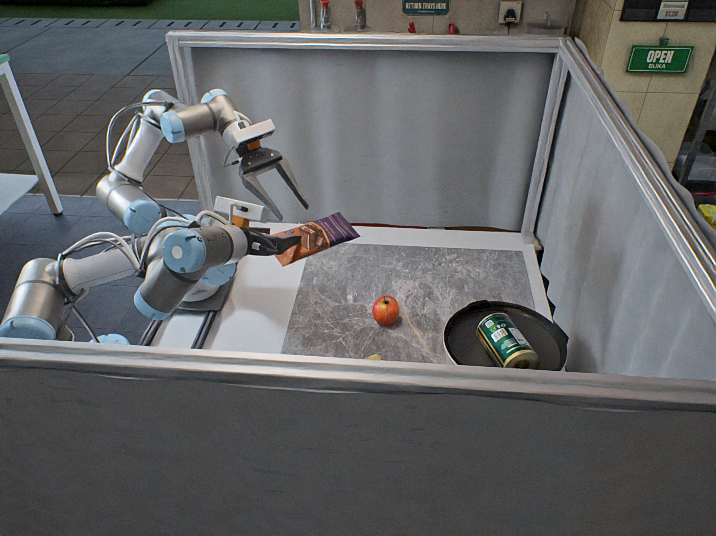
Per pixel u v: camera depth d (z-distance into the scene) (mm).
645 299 971
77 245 960
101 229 3183
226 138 1204
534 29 2356
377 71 1566
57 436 640
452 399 549
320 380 565
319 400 555
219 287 1571
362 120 1651
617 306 1106
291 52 1547
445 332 1250
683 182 2436
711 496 591
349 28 2517
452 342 1254
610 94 1187
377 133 1675
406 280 1622
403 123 1640
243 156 1180
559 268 1481
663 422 536
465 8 2520
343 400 554
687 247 733
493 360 1176
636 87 2266
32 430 631
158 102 1186
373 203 1817
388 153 1706
